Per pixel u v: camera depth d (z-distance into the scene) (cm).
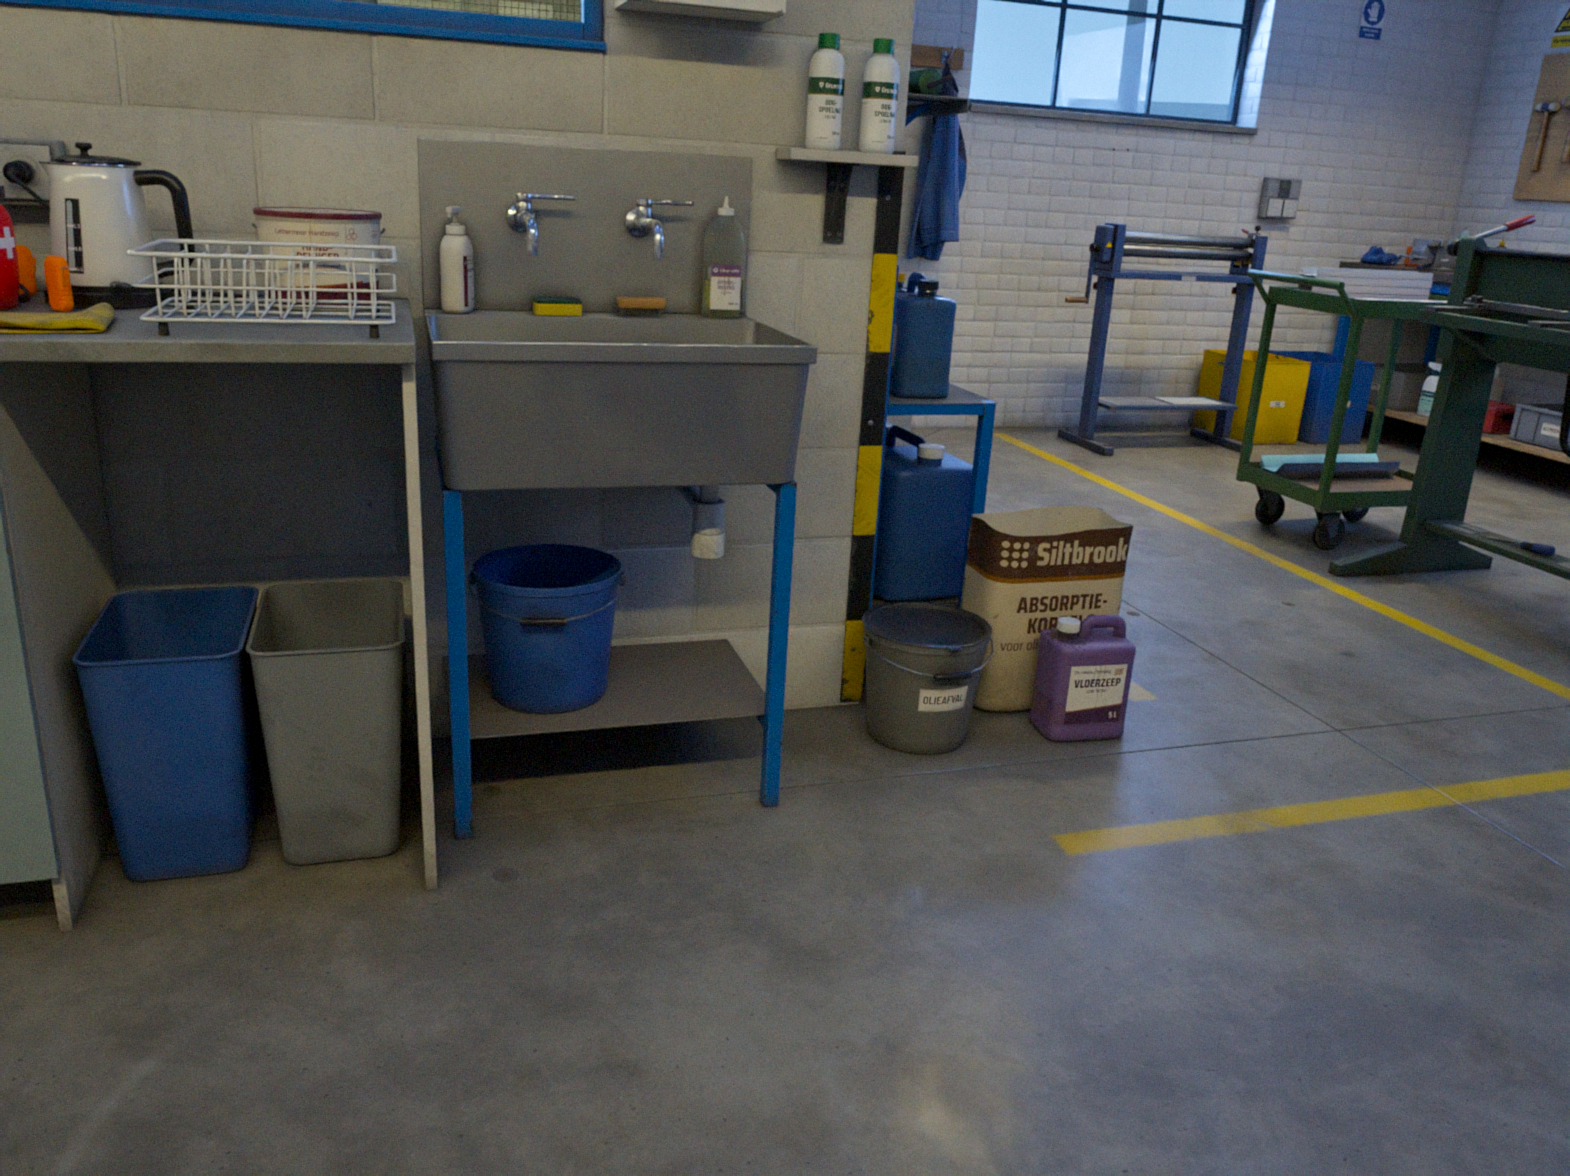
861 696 277.8
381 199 215.1
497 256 223.4
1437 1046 174.0
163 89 199.8
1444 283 583.0
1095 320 564.2
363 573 235.3
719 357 196.0
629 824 221.7
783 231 238.7
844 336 249.4
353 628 222.7
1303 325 652.3
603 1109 153.8
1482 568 415.3
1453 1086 166.1
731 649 257.2
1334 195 632.4
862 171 239.7
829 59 222.4
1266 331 435.0
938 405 274.1
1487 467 588.3
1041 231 589.2
